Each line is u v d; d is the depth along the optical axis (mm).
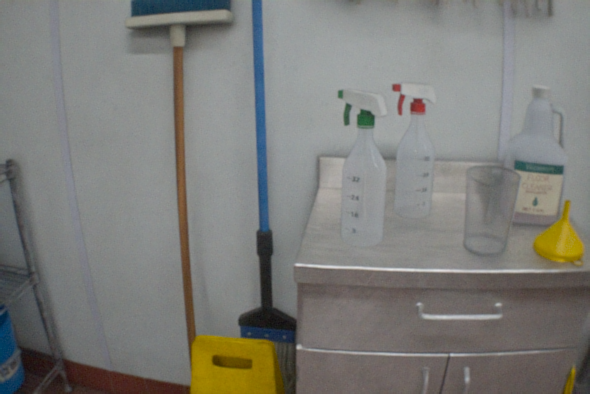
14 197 1451
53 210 1504
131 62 1295
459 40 1113
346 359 974
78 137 1400
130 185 1414
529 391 922
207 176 1356
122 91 1326
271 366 1147
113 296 1562
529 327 873
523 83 1108
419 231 1011
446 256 899
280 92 1245
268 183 1328
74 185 1455
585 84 1067
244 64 1239
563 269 805
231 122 1295
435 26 1115
